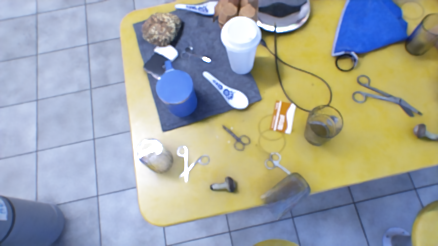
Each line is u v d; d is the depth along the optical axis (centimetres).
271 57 86.3
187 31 89.3
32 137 162.3
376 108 79.8
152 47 88.6
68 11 189.8
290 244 97.5
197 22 89.8
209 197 73.9
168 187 75.2
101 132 161.6
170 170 76.6
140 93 84.2
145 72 86.4
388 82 82.2
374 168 74.6
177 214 72.9
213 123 80.3
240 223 143.1
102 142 159.7
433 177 146.4
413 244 97.6
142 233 143.5
